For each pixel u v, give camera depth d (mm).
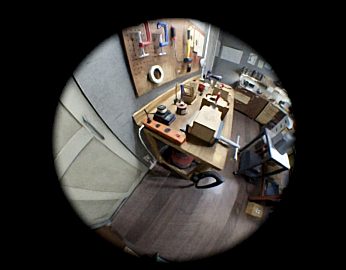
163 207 911
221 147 433
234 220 728
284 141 441
